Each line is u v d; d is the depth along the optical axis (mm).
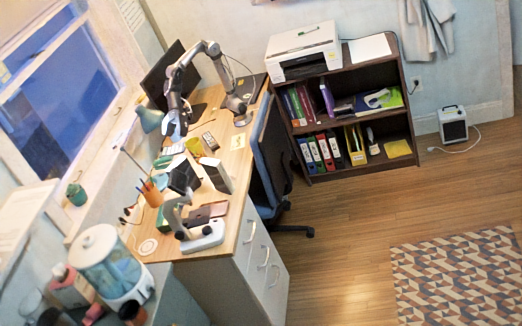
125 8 2475
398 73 2716
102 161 2099
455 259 2187
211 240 1780
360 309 2176
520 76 3117
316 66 2428
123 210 2144
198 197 2076
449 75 2719
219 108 2665
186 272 1880
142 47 2596
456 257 2193
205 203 1999
